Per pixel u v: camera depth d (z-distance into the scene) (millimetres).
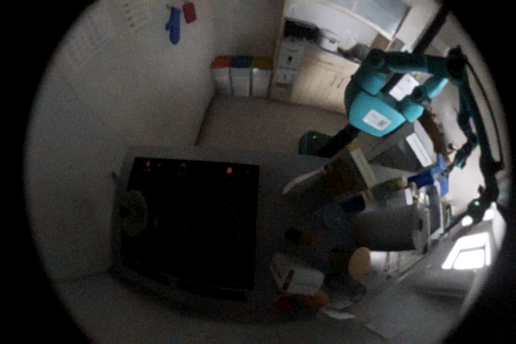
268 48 1315
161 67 552
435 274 168
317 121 1735
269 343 190
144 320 136
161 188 438
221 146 1455
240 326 263
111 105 300
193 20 556
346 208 443
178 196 439
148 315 167
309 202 493
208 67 1261
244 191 476
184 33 592
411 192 454
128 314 116
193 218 423
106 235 296
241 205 459
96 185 276
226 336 203
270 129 1595
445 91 818
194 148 511
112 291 154
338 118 1823
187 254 378
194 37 743
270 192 490
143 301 218
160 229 389
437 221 600
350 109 635
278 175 513
